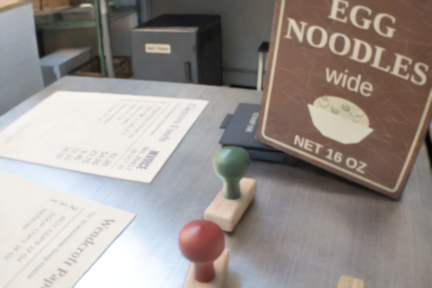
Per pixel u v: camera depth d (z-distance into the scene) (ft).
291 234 1.125
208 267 0.874
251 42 8.749
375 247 1.048
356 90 1.156
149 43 7.446
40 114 1.908
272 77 1.306
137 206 1.259
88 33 9.934
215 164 1.115
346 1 1.050
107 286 0.956
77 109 1.937
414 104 1.063
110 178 1.401
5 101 7.071
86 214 1.212
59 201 1.270
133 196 1.306
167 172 1.429
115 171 1.431
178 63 7.465
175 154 1.538
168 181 1.380
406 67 1.031
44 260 1.018
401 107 1.092
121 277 0.987
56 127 1.767
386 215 1.168
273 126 1.389
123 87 2.187
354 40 1.091
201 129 1.713
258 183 1.356
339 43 1.122
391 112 1.118
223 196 1.190
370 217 1.166
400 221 1.136
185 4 8.773
